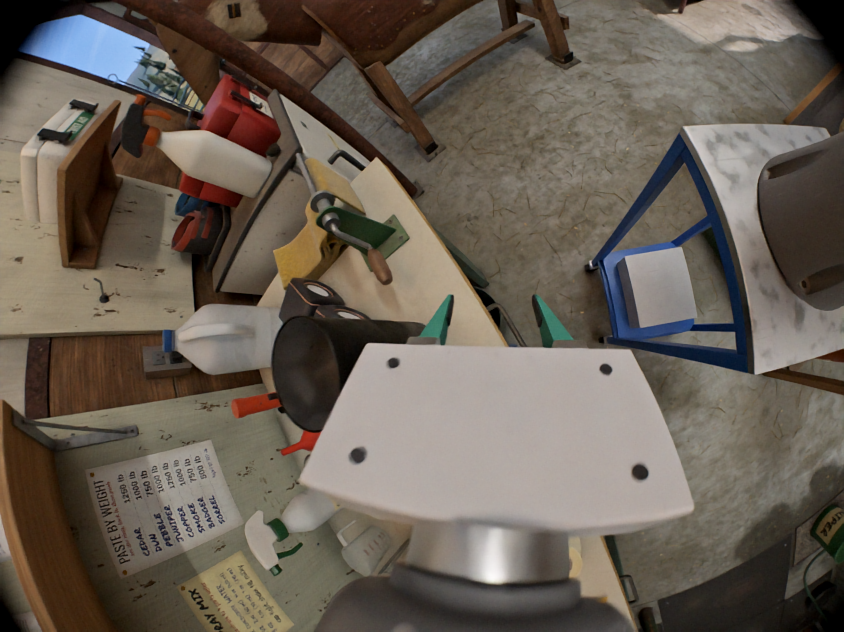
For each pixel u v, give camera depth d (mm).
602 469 59
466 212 1217
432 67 1244
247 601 245
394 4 467
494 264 1166
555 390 86
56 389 152
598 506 51
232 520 332
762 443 499
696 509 659
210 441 387
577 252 979
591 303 965
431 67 1248
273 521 289
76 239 207
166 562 187
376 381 105
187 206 465
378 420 89
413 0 465
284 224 499
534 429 76
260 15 350
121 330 301
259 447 477
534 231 1065
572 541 234
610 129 812
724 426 634
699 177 178
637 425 67
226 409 456
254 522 267
